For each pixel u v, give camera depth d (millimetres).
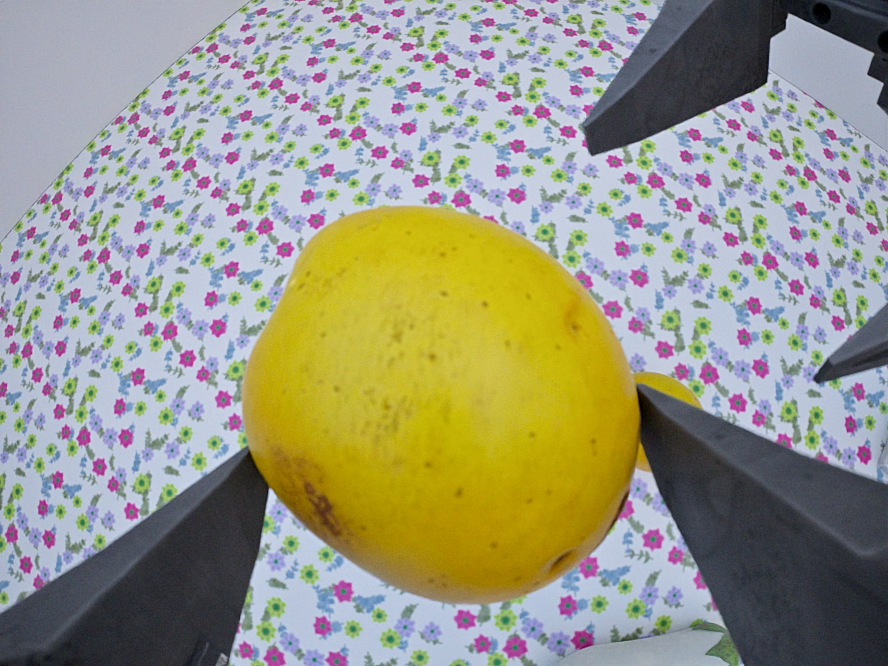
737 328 393
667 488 80
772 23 112
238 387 409
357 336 71
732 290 404
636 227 430
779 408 368
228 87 525
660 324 400
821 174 436
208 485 81
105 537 374
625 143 115
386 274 75
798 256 410
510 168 458
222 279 444
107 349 431
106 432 404
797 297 397
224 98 519
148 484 387
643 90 104
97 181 499
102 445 401
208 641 69
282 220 459
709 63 110
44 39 398
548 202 444
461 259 76
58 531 377
